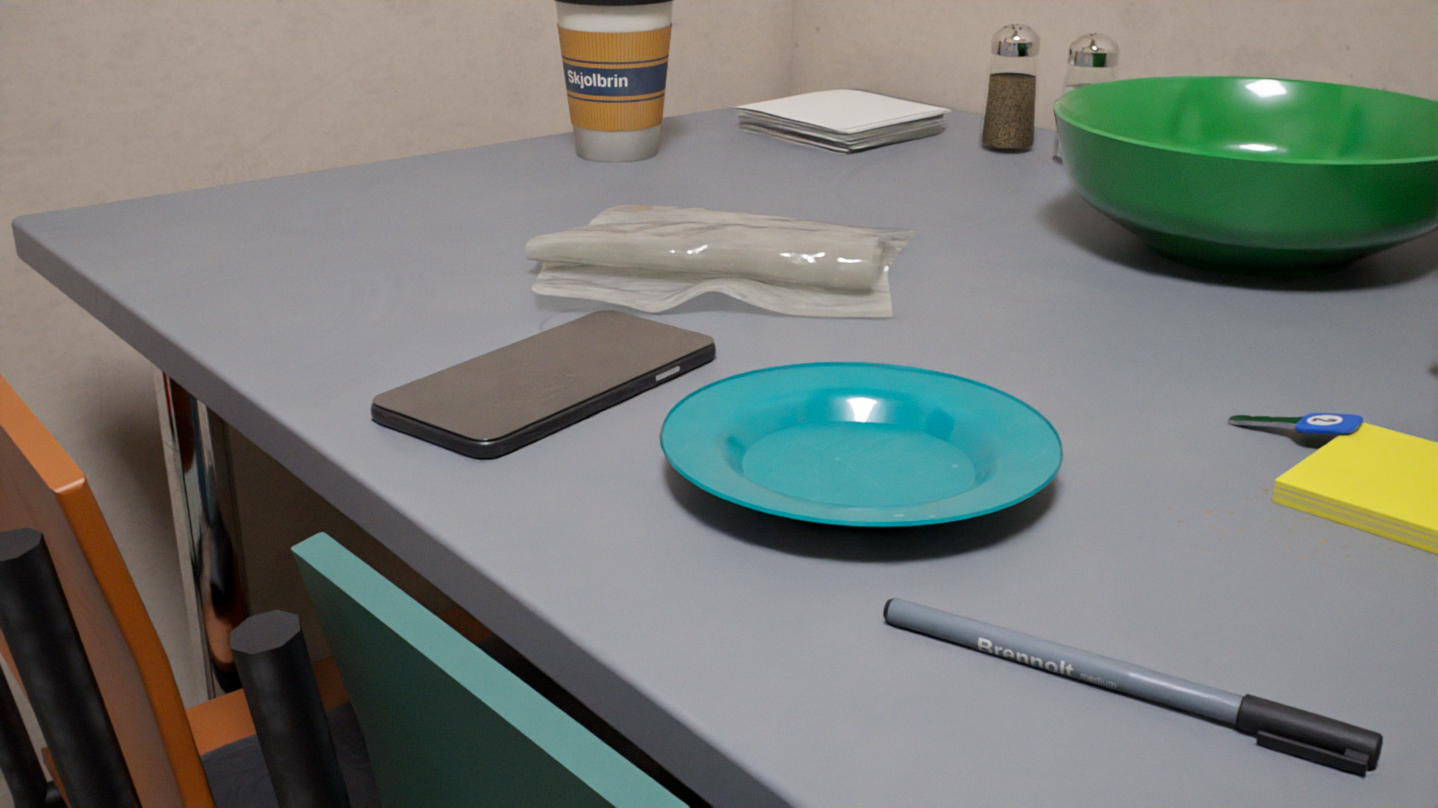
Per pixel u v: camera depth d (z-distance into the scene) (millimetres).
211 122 1060
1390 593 497
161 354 734
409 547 553
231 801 824
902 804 393
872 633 471
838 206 943
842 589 497
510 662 942
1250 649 464
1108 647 465
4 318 1013
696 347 682
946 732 423
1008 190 982
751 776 408
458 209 932
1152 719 429
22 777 891
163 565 1139
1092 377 675
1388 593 497
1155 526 540
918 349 707
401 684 397
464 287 789
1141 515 548
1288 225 753
